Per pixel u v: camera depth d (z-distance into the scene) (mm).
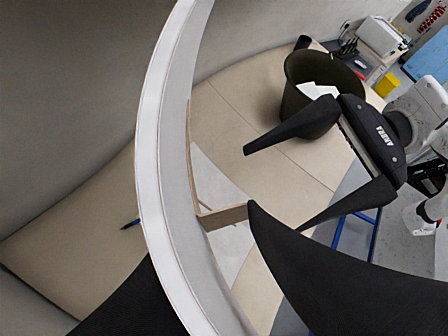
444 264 1978
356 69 1316
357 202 182
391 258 773
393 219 894
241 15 344
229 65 491
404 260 816
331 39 1257
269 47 675
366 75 1534
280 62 716
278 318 720
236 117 477
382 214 861
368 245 1452
